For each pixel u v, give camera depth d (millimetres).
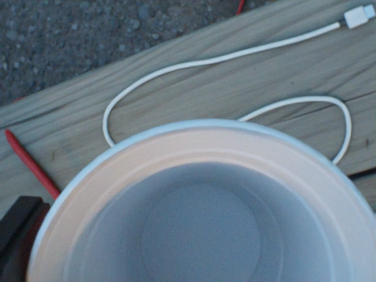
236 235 226
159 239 226
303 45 413
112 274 179
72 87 470
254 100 428
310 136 419
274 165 133
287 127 423
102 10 1317
